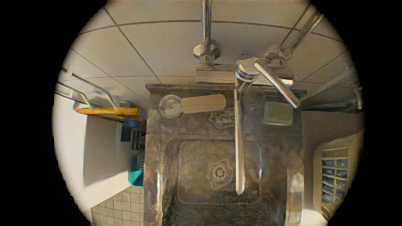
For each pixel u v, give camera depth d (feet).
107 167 2.765
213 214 1.891
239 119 0.966
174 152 2.007
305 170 1.695
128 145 3.648
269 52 0.850
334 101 1.887
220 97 1.492
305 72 1.138
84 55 0.908
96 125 2.459
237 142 0.935
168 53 0.961
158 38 0.802
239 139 0.934
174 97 1.586
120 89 1.686
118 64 1.087
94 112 1.789
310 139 1.755
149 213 1.435
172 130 1.572
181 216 1.805
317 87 1.437
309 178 1.680
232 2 0.558
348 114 1.815
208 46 0.744
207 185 2.234
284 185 1.552
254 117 1.605
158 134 1.565
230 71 0.807
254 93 1.592
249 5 0.567
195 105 1.476
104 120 2.689
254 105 1.626
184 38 0.808
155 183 1.485
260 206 2.056
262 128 1.588
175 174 2.081
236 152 0.926
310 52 0.858
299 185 1.496
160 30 0.736
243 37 0.784
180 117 1.595
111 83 1.485
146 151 1.535
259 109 1.620
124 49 0.893
